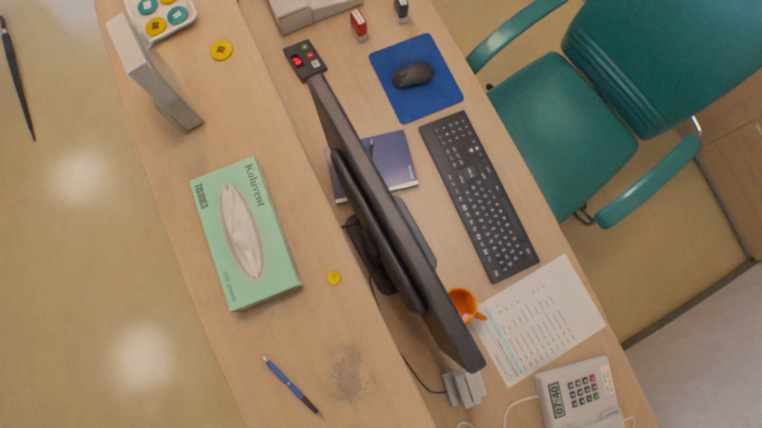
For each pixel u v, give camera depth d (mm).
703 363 1220
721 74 1047
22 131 1934
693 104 1167
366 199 745
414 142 1141
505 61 2013
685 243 1854
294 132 774
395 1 1151
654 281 1821
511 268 1062
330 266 730
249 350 702
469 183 1102
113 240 1836
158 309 1782
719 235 1862
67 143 1922
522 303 1064
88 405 1698
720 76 1052
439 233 1096
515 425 1008
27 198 1869
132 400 1707
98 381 1719
